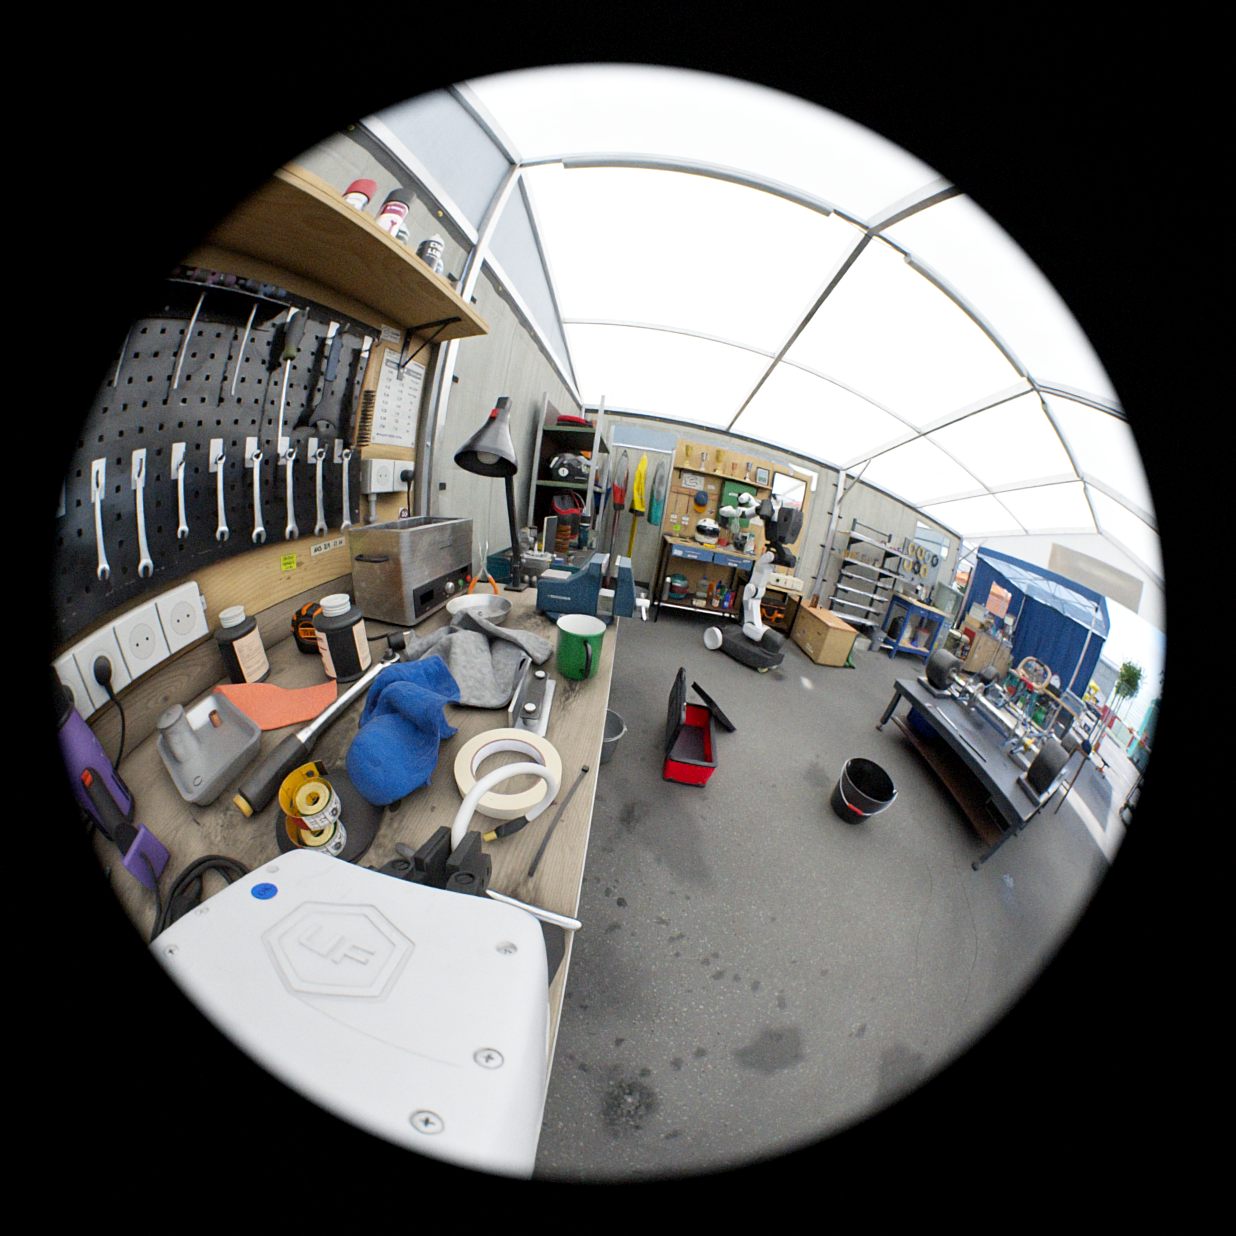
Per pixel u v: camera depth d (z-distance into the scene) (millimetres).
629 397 2778
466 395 991
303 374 274
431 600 614
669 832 1087
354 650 380
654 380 2372
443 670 341
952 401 981
